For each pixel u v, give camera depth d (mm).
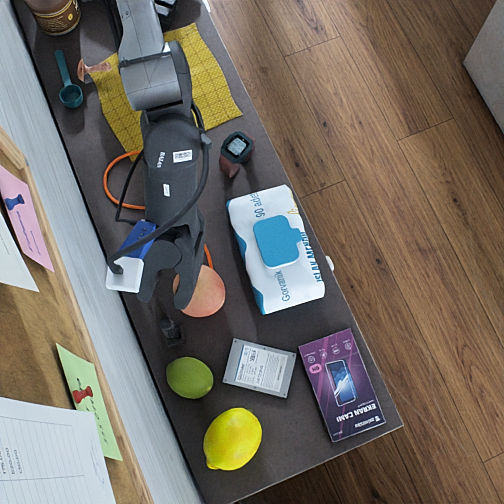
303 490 1742
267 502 1734
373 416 1008
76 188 1093
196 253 877
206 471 1002
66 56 1183
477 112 2021
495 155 1985
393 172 1970
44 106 1103
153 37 724
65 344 491
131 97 729
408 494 1738
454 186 1959
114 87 1165
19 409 299
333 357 1031
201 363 999
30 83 1032
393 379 1816
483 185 1960
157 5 1164
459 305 1868
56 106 1158
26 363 371
